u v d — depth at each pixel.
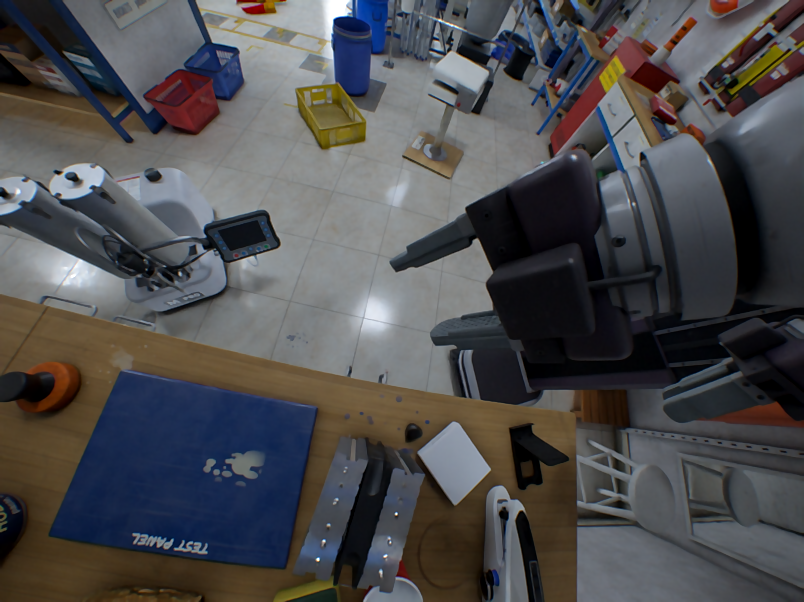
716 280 0.056
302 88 1.728
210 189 1.446
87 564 0.252
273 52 2.087
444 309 1.495
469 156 2.072
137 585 0.257
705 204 0.053
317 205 1.565
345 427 0.382
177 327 1.144
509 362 1.194
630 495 0.901
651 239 0.065
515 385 1.159
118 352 0.343
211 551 0.275
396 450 0.350
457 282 1.580
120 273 0.869
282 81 1.952
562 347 0.111
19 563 0.236
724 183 0.054
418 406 0.417
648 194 0.065
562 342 0.108
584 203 0.075
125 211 0.694
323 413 0.383
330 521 0.217
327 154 1.740
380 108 2.067
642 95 1.339
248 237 1.000
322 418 0.380
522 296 0.087
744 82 1.027
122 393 0.311
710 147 0.060
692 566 0.832
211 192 1.440
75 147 1.344
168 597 0.241
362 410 0.397
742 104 0.955
